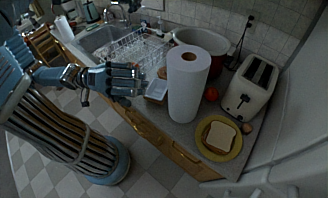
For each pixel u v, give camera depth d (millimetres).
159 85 629
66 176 1143
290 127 282
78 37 1080
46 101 466
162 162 1263
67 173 1164
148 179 1164
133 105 595
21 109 341
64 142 543
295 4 371
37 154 1263
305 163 162
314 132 179
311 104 230
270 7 455
